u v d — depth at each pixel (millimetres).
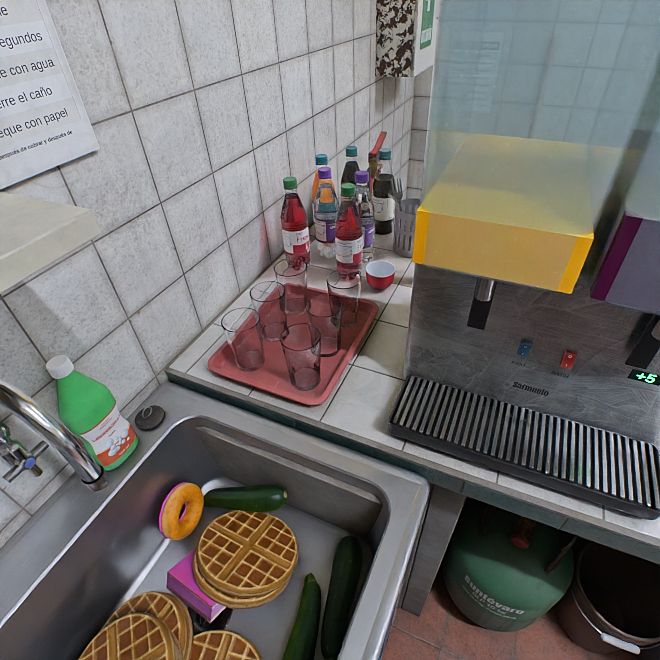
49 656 588
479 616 1080
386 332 884
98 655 576
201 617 710
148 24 601
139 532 718
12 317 531
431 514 804
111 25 550
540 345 586
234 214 914
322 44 1067
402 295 982
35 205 328
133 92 610
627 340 525
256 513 782
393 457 669
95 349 665
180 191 750
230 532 728
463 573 1038
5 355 535
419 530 869
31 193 515
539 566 950
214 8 707
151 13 600
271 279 1055
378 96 1519
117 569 686
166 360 829
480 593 1002
